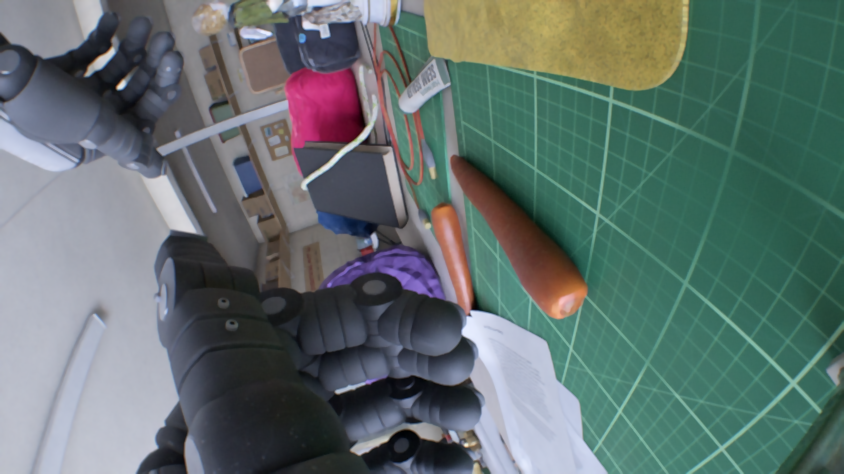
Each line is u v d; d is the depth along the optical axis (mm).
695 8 67
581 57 115
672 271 111
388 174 612
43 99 96
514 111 181
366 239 4345
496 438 768
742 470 89
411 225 699
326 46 581
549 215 184
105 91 188
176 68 199
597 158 132
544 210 187
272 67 2689
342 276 546
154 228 2625
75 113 119
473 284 381
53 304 1227
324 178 684
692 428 115
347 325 113
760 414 81
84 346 1354
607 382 174
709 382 103
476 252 333
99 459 1160
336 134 892
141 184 2528
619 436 174
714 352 99
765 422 79
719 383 98
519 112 176
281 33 1064
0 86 72
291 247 5737
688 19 71
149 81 205
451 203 369
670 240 108
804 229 60
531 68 146
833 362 53
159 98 204
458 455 129
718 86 72
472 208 302
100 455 1182
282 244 5250
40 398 933
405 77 368
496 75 184
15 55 74
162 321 73
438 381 130
